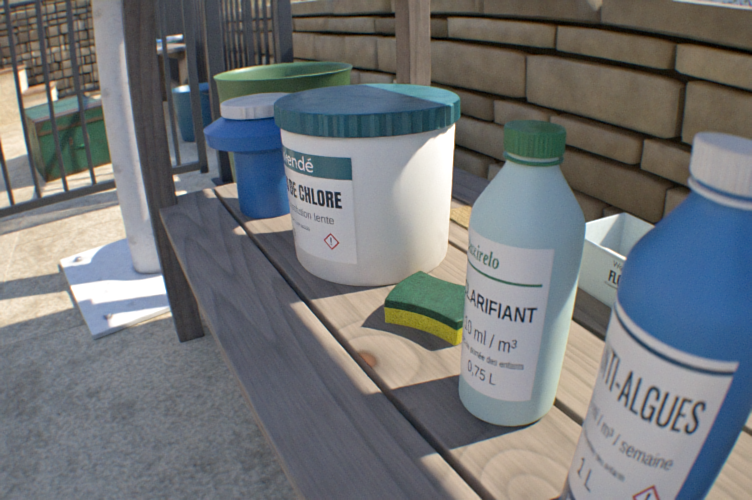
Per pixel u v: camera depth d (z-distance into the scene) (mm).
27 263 1265
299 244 613
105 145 2108
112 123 1016
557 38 921
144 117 767
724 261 172
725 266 171
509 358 352
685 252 184
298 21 1954
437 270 617
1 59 3973
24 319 1007
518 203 317
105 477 637
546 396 374
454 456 360
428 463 355
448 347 481
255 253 670
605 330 491
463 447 367
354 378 445
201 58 2965
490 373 365
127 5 683
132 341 947
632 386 205
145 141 782
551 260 317
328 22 1743
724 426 186
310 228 578
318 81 1092
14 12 3906
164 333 974
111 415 757
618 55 806
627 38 777
